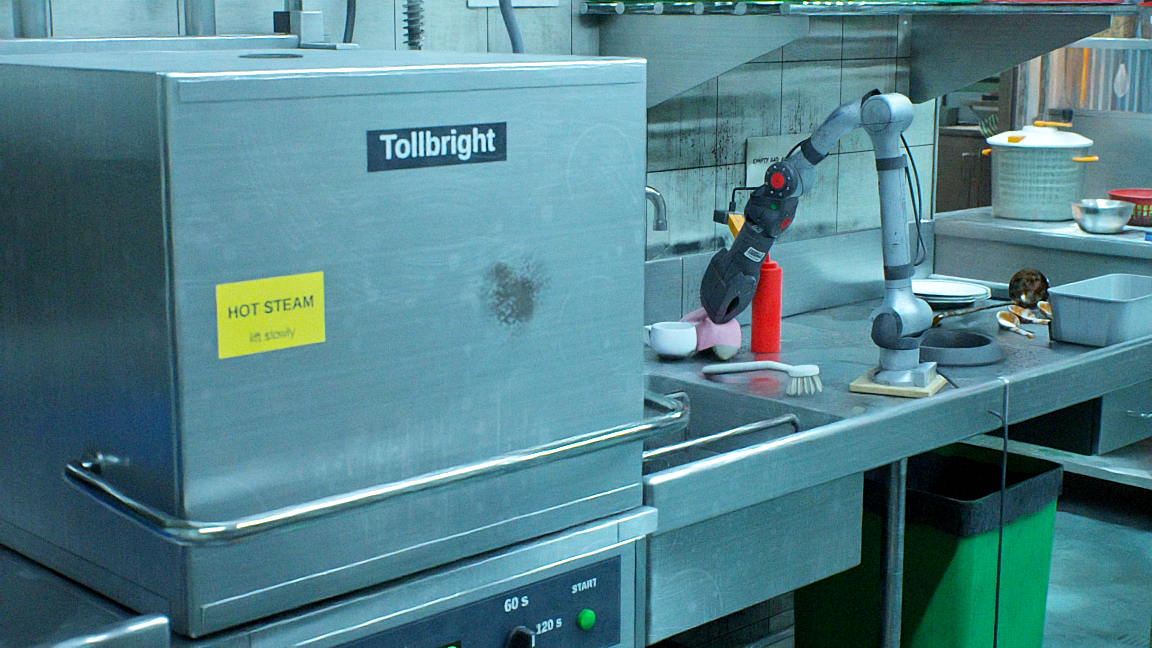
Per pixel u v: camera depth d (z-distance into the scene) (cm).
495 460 187.8
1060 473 313.3
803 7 265.8
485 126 189.0
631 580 215.2
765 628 363.9
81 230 176.5
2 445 197.4
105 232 172.9
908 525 301.3
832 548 261.1
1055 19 345.6
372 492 175.7
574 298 202.7
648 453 245.8
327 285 176.7
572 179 199.8
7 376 194.0
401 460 187.1
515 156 192.9
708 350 313.0
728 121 332.7
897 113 275.9
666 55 292.9
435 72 182.8
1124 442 319.0
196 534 162.9
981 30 358.4
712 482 226.7
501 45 288.4
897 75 370.3
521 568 201.0
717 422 286.3
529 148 194.3
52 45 220.2
